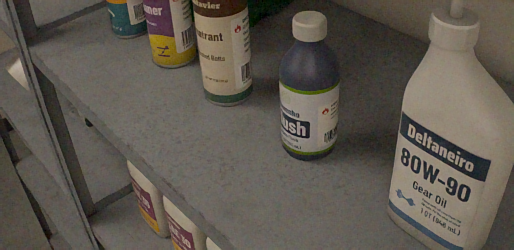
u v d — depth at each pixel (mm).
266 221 544
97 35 872
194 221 580
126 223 1145
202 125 671
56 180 1258
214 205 565
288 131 592
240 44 650
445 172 438
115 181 1249
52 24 930
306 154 599
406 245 510
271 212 554
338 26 853
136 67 785
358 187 575
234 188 583
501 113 397
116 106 711
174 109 699
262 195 573
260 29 856
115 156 1319
